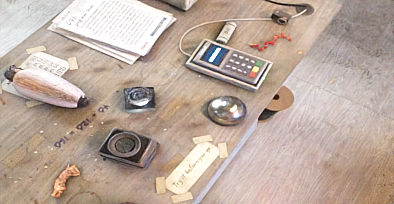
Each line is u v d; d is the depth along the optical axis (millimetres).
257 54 768
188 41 766
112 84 706
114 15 753
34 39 733
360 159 1655
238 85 720
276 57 770
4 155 628
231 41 777
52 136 650
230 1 825
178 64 740
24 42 728
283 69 758
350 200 1568
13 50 718
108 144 552
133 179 630
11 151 632
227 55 713
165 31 772
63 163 631
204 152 662
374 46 1946
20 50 720
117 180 627
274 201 1535
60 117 667
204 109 701
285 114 1720
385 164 1656
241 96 721
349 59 1894
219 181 1550
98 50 736
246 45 776
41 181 615
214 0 822
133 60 723
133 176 632
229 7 817
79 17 743
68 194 609
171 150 659
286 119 1709
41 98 626
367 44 1948
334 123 1723
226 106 655
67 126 660
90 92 694
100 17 748
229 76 710
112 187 621
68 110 674
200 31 781
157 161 647
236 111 657
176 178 636
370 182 1612
